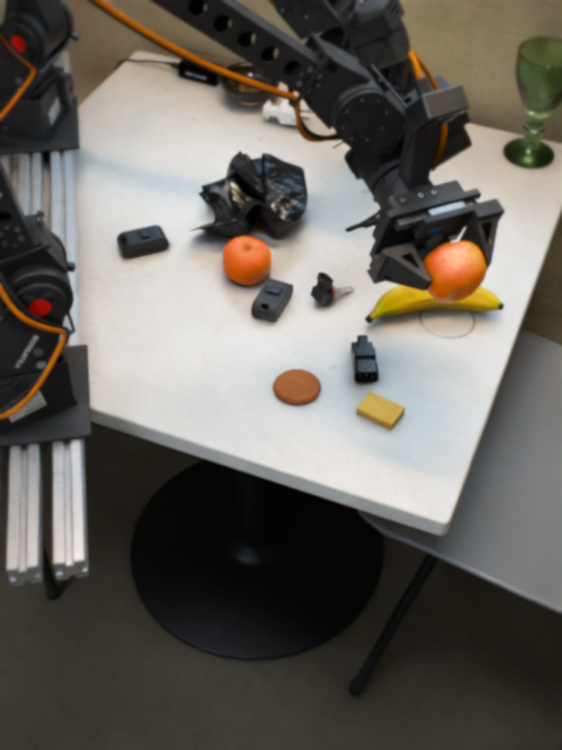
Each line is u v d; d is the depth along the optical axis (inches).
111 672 67.95
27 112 56.17
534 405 60.98
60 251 39.79
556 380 62.04
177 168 58.27
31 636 69.73
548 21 57.49
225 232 52.61
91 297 50.35
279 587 71.98
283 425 44.62
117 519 76.73
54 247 39.32
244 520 70.91
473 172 58.45
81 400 43.51
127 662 68.48
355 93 37.00
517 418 60.36
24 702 66.36
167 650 69.15
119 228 54.27
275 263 52.42
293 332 48.81
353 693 66.79
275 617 70.47
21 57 52.75
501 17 58.37
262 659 68.69
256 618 70.39
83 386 44.09
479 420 45.01
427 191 39.13
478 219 38.88
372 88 37.27
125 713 65.94
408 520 41.84
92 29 69.75
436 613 71.48
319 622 70.39
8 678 67.53
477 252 38.35
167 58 67.12
